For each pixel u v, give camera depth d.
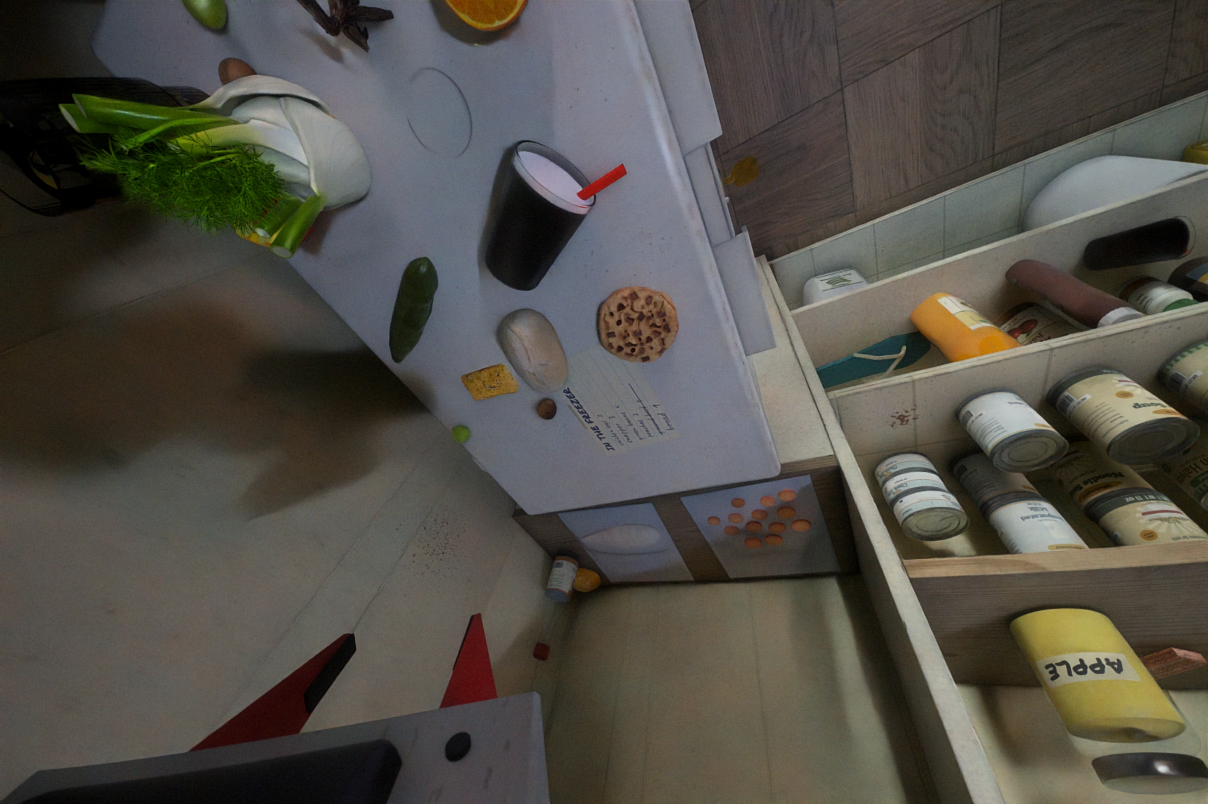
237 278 0.467
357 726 0.099
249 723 0.123
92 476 0.334
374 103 0.315
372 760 0.076
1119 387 0.464
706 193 0.323
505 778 0.084
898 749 0.500
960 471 0.617
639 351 0.404
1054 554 0.341
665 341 0.392
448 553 0.632
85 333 0.351
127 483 0.351
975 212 0.935
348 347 0.569
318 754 0.076
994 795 0.260
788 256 1.083
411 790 0.083
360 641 0.487
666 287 0.367
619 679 0.729
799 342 0.752
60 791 0.070
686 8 0.258
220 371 0.431
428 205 0.360
